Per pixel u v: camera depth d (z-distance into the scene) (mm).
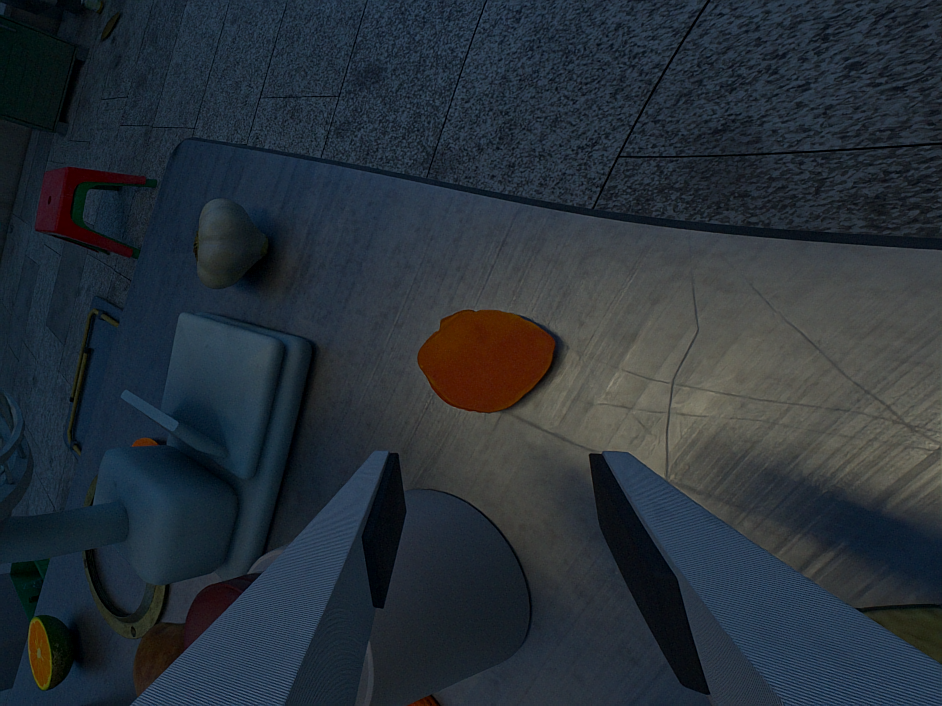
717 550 58
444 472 171
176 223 340
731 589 53
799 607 51
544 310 149
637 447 127
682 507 66
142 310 365
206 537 222
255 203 276
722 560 57
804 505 108
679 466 121
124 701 325
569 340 143
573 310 143
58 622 396
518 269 157
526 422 150
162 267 349
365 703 105
